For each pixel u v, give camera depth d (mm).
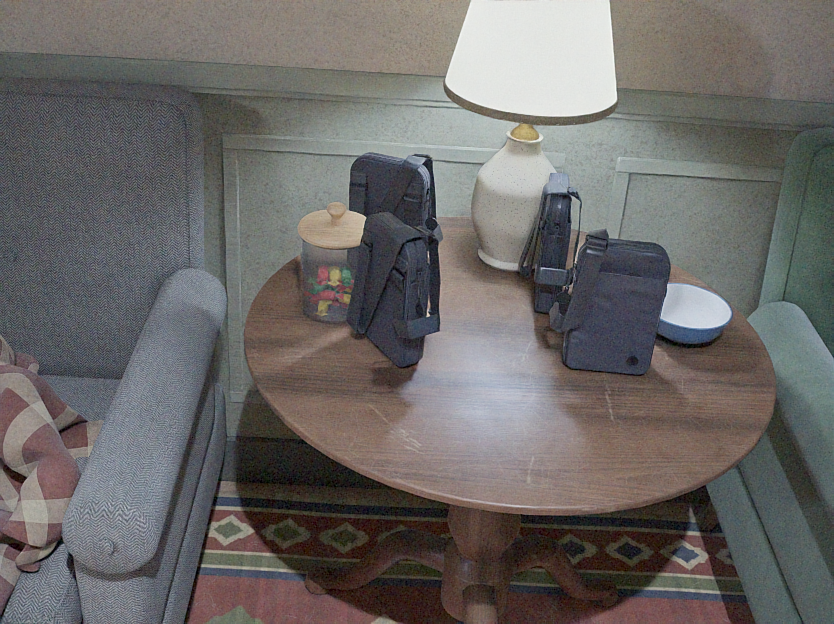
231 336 2169
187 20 1836
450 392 1431
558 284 1562
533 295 1680
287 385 1421
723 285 2116
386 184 1620
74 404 1786
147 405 1490
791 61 1875
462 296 1662
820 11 1828
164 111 1763
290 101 1914
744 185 2002
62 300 1862
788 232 1876
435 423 1368
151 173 1784
